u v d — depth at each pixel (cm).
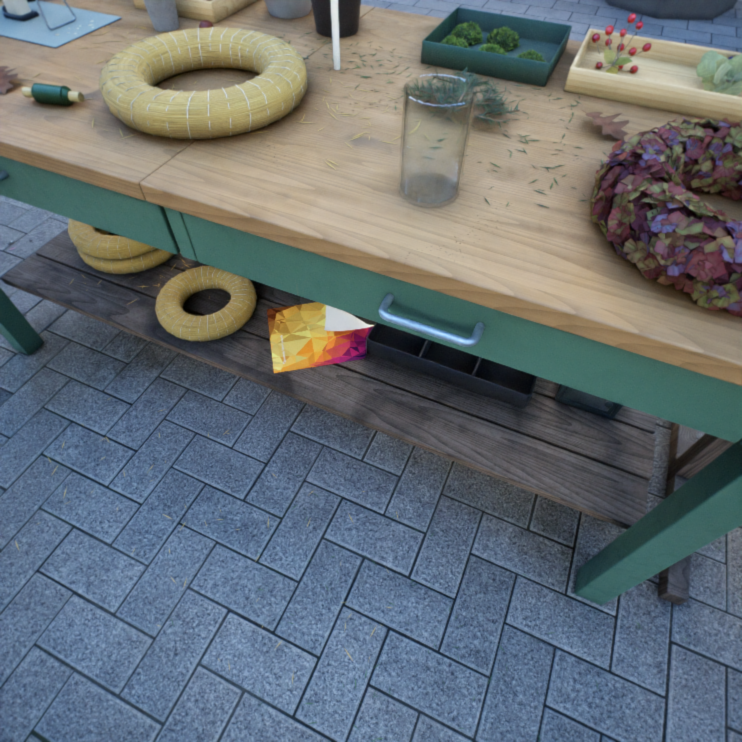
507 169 64.4
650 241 49.3
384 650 100.2
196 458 126.1
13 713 92.9
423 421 108.1
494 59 79.9
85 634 101.1
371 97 76.8
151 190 61.4
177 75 80.7
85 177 65.1
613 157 56.3
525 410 110.3
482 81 73.2
